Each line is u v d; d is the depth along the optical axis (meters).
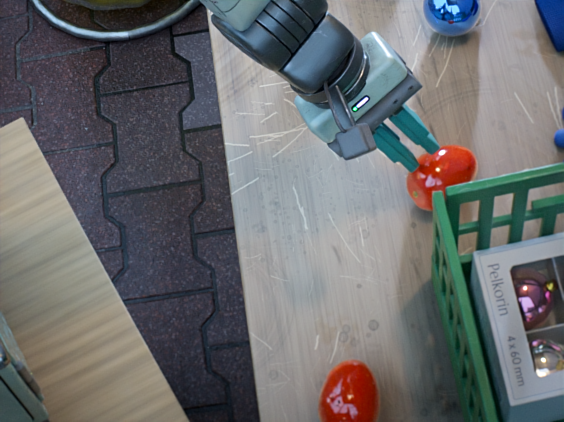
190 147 2.373
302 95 1.176
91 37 2.507
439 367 1.221
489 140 1.341
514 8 1.421
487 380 1.035
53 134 2.421
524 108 1.356
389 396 1.212
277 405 1.221
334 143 1.206
